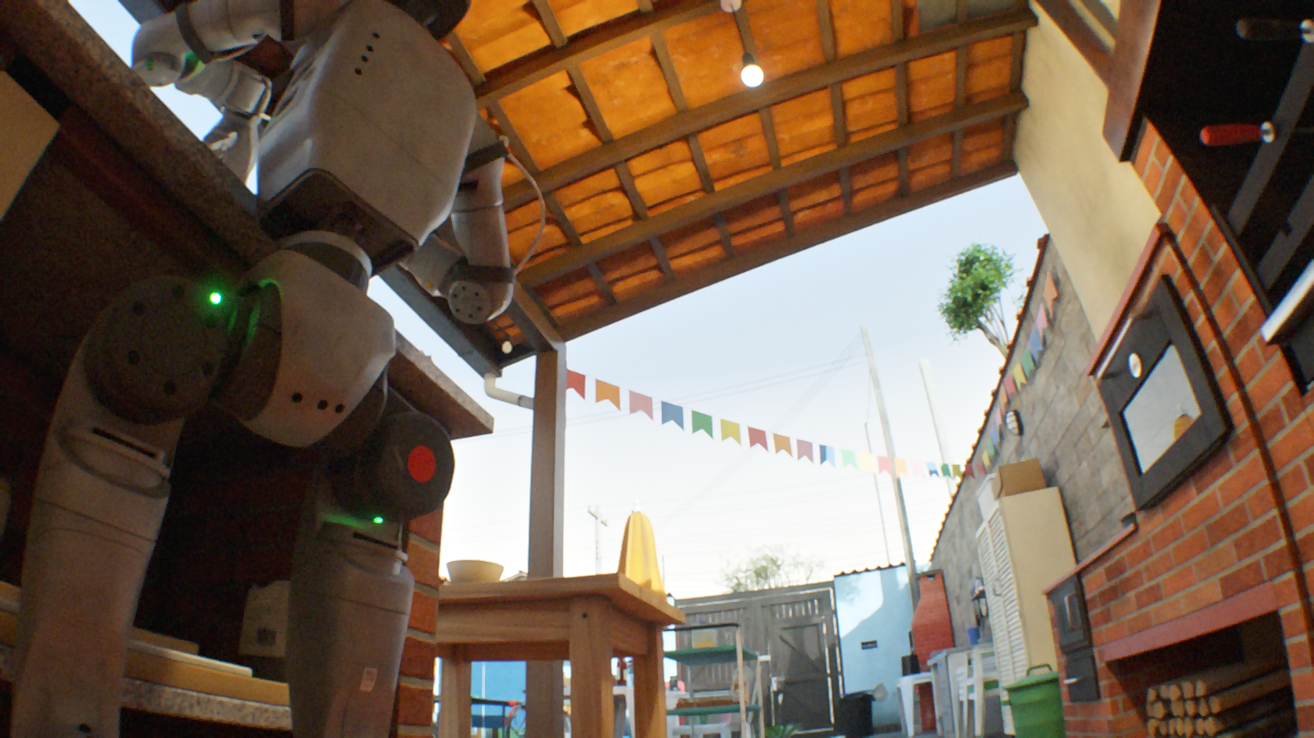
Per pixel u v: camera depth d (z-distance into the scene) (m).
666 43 2.504
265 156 0.513
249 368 0.405
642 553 5.425
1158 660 1.617
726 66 2.644
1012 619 3.527
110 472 0.325
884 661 9.309
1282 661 1.074
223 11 0.521
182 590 0.908
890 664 9.256
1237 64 0.904
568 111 2.640
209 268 0.559
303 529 0.511
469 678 1.830
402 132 0.565
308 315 0.436
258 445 0.986
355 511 0.531
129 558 0.320
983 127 3.174
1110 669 1.674
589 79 2.585
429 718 0.760
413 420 0.529
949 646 7.797
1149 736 1.520
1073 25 1.832
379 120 0.540
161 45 0.522
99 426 0.332
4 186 0.329
